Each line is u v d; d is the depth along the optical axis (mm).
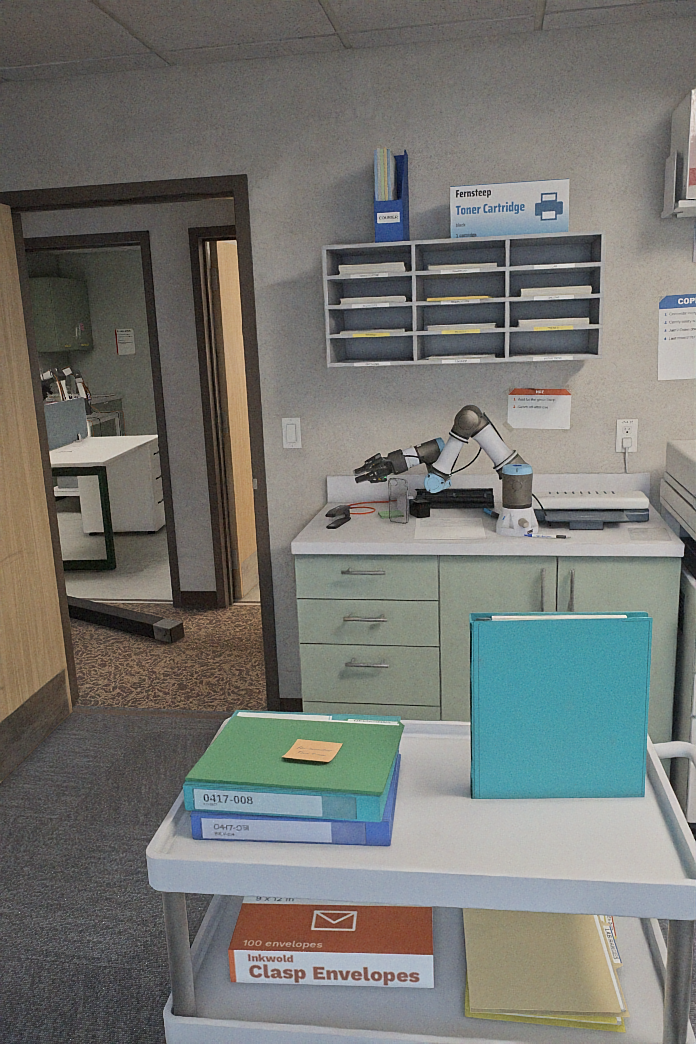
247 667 3988
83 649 4301
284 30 2595
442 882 1118
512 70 2744
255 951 1317
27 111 3035
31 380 3245
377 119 2846
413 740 1523
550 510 2719
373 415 3081
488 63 2751
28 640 3210
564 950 1343
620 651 1261
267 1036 1214
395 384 3042
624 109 2716
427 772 1413
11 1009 2004
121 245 4525
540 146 2782
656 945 1353
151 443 6627
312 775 1252
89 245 4554
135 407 9490
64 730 3420
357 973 1311
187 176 2994
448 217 2881
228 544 4843
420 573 2573
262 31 2596
